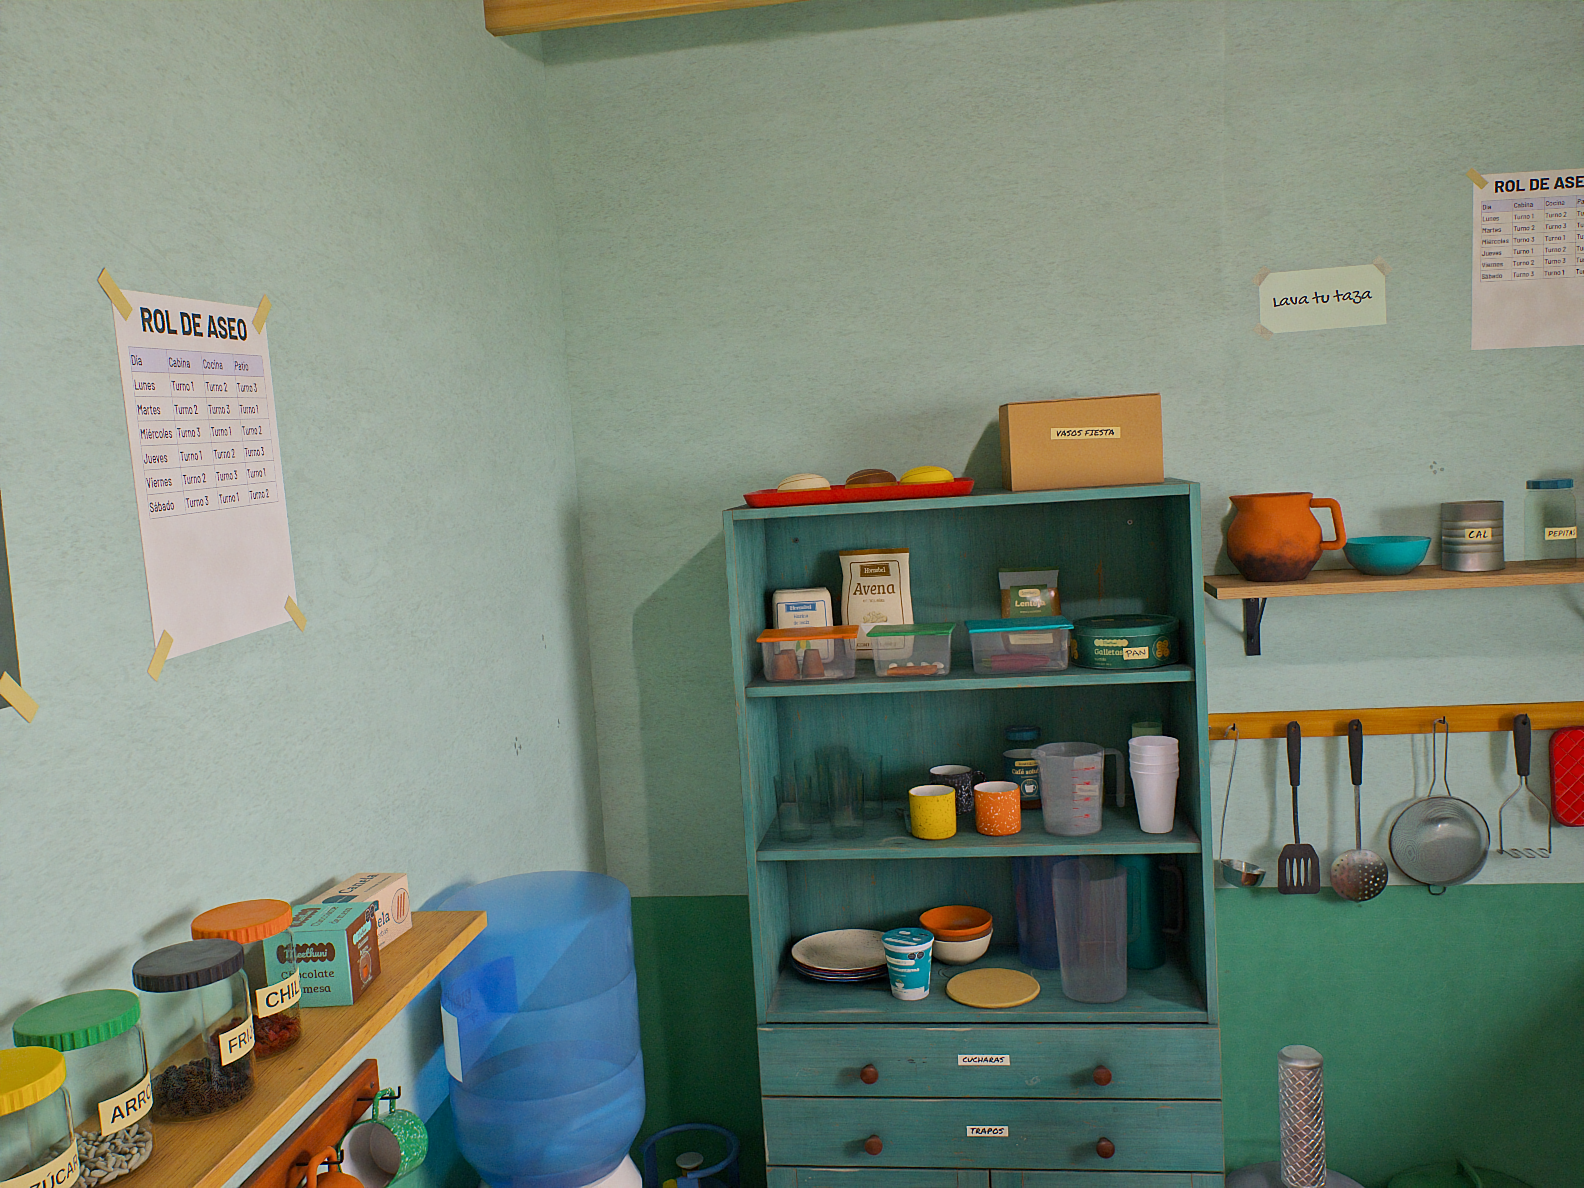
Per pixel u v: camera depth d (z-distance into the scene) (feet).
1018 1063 7.676
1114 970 8.223
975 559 8.569
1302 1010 8.588
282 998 4.209
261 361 5.047
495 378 7.507
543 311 8.406
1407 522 8.198
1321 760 8.417
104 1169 3.478
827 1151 7.896
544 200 8.536
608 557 8.940
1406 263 8.046
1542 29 7.810
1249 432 8.275
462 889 6.693
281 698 5.076
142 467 4.298
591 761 8.941
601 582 8.964
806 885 8.952
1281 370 8.211
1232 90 8.085
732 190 8.572
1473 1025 8.445
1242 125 8.097
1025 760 8.305
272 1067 4.142
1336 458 8.218
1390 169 8.005
